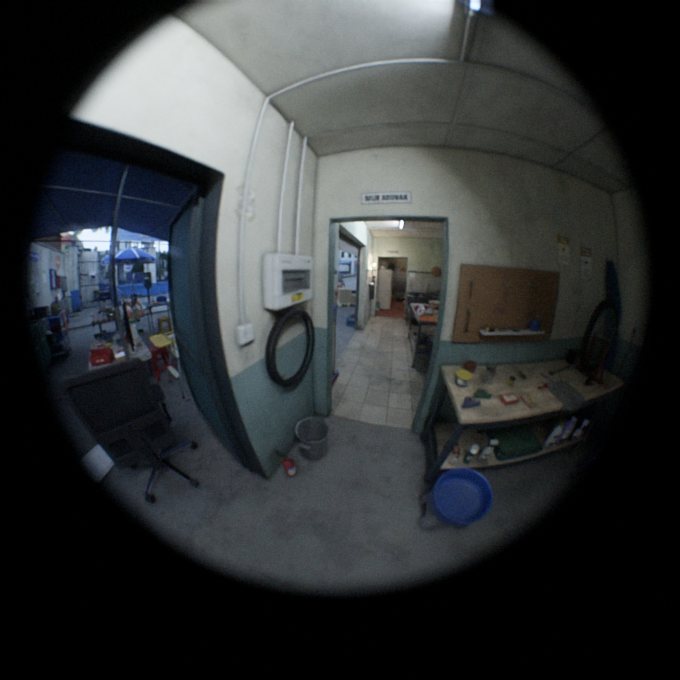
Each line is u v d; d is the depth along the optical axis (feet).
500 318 3.124
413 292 16.861
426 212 3.666
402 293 29.816
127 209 4.565
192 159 1.334
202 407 3.757
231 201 2.069
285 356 3.630
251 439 2.309
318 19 0.639
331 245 4.637
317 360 4.957
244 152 2.067
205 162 1.517
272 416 3.021
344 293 23.132
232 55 0.961
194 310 2.178
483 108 1.657
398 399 5.872
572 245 2.102
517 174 2.614
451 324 3.655
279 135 2.731
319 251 4.655
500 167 2.785
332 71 1.596
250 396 2.495
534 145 1.794
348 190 4.251
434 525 0.994
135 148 0.736
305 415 4.541
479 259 3.317
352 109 2.556
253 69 1.357
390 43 0.976
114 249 2.242
